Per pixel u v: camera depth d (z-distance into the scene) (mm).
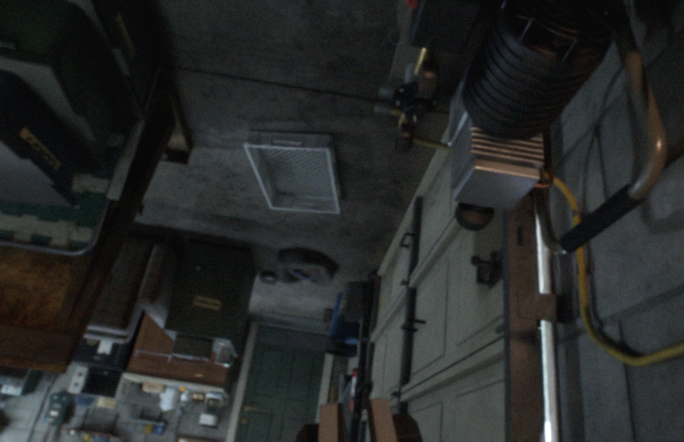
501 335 1113
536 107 661
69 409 5071
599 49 600
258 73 1936
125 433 5025
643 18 852
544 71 603
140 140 1936
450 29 649
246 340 5545
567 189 962
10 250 1767
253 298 4786
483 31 749
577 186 987
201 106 2175
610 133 897
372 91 1943
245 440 5165
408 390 1981
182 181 2828
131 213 1868
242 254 3597
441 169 2182
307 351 5616
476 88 706
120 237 1803
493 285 1208
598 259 870
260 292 4576
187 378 4764
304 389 5435
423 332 2018
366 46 1738
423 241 2322
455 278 1689
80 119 1358
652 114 561
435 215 2153
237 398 5254
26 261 1750
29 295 1682
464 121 777
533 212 1123
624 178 831
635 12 880
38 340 1534
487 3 704
